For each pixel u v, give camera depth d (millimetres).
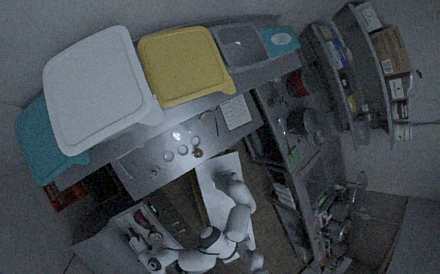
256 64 421
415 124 580
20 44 87
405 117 562
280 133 1268
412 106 582
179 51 329
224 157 1152
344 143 1374
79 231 580
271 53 485
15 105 153
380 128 913
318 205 1483
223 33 415
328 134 1511
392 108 649
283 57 614
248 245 1071
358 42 815
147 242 758
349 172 1420
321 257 1639
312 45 1215
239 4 418
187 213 1738
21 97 160
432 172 462
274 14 585
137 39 346
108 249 521
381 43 530
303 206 1373
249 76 527
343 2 571
